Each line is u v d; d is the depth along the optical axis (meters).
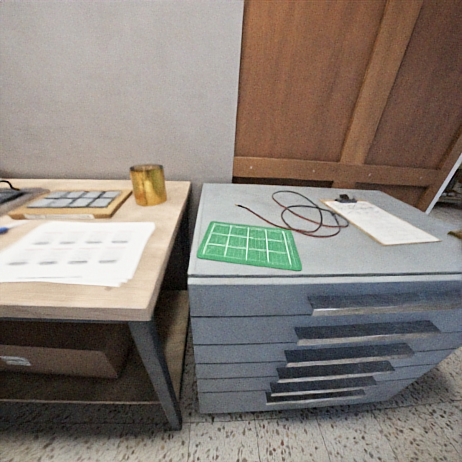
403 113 0.818
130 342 0.864
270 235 0.517
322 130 0.846
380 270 0.415
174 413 0.664
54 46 0.639
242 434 0.788
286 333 0.477
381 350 0.528
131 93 0.729
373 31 0.669
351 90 0.767
